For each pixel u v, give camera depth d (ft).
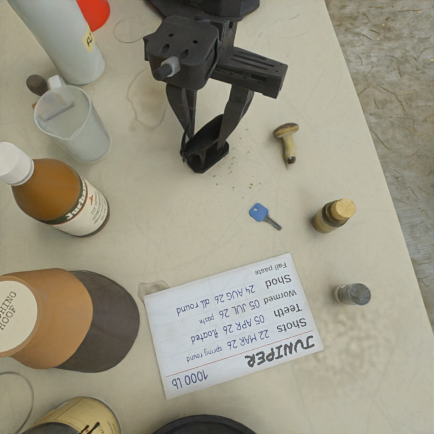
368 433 1.153
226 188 1.408
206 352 1.218
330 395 1.186
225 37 0.904
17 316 0.849
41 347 0.902
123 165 1.434
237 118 1.071
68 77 1.550
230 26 0.934
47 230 1.350
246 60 0.992
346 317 1.263
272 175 1.426
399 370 1.210
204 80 0.768
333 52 1.613
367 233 1.357
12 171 0.809
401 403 1.180
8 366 1.204
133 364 1.211
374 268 1.317
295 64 1.590
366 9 5.465
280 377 1.203
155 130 1.483
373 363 1.217
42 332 0.875
